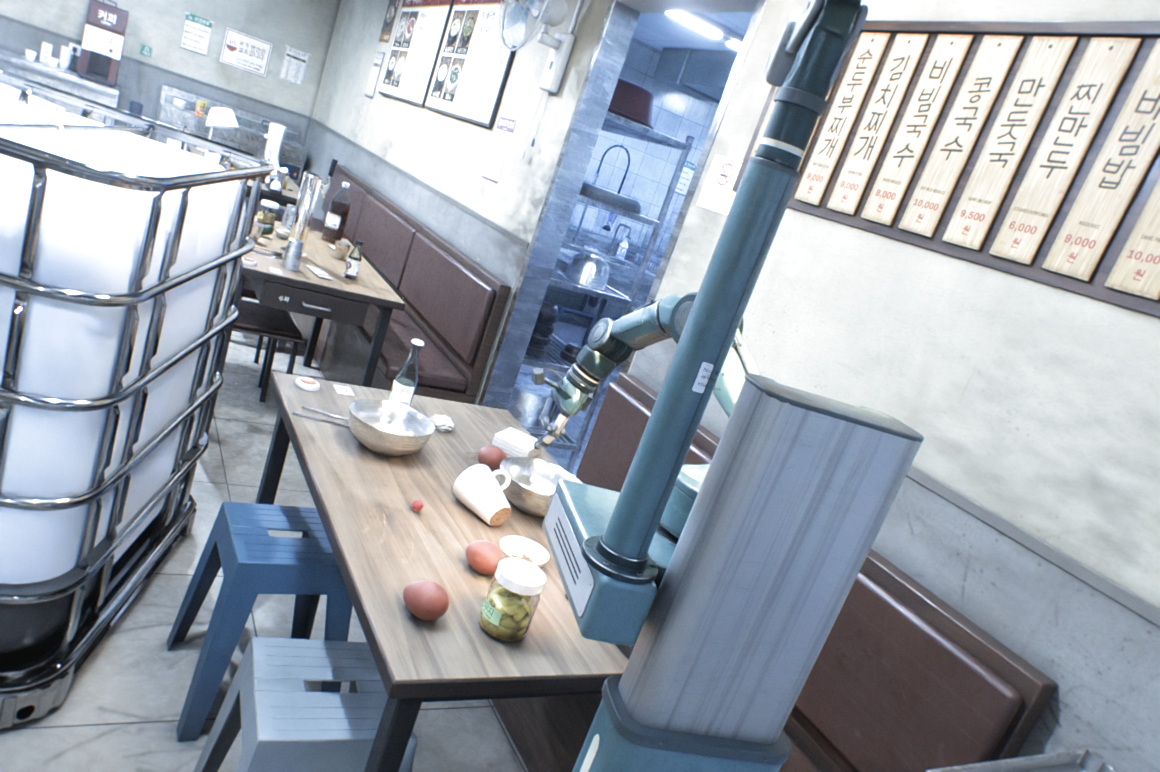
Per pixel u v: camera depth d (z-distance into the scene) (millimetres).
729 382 1183
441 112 4563
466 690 1186
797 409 809
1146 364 1390
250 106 7480
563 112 3356
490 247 3754
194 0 6979
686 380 835
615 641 896
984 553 1574
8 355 1438
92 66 6550
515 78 3824
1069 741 1398
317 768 1367
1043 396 1528
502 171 3781
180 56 7091
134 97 7056
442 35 4775
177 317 1901
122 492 1829
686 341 834
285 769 1342
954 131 1761
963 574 1603
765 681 918
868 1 2046
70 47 6720
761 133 2286
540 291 3484
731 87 2450
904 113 1892
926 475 1700
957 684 1486
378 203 5084
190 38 7071
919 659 1556
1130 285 1416
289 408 1900
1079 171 1530
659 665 891
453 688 1173
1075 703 1399
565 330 6954
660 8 3008
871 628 1655
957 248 1722
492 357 3561
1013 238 1610
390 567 1394
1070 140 1544
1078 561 1433
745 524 842
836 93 2082
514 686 1227
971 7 1791
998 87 1689
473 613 1347
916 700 1548
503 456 1944
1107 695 1361
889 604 1630
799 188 2128
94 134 1917
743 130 2377
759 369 2172
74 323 1480
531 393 3895
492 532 1652
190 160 2050
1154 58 1442
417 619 1277
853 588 1707
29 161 1344
